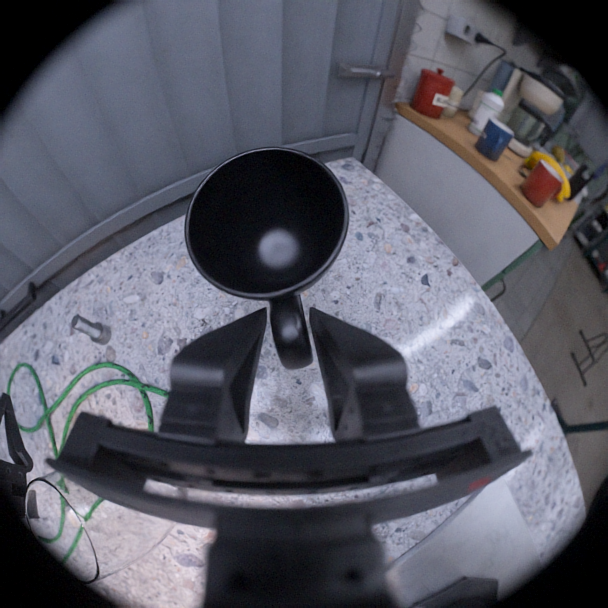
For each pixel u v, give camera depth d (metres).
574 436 0.882
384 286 0.331
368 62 0.369
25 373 0.225
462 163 0.474
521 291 1.362
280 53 0.294
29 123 0.139
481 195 0.474
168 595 0.124
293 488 0.065
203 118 0.357
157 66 0.216
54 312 0.278
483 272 0.577
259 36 0.251
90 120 0.223
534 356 1.151
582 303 1.394
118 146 0.295
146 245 0.341
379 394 0.071
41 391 0.216
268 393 0.264
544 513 0.171
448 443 0.056
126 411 0.236
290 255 0.198
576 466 0.772
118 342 0.272
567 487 0.183
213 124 0.380
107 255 0.477
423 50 0.378
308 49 0.309
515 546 0.147
